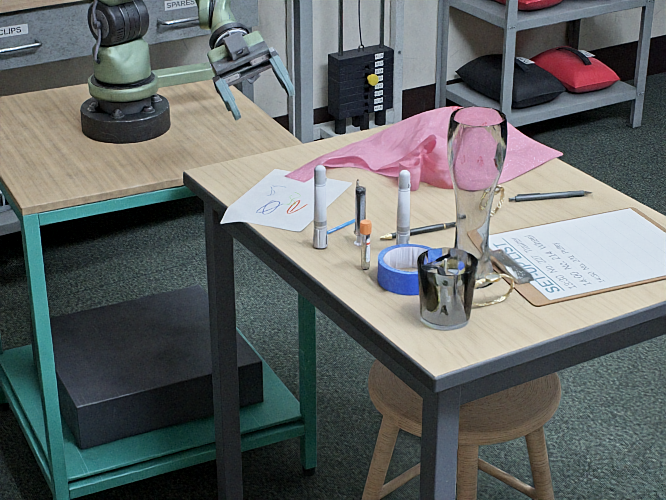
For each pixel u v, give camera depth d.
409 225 2.024
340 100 4.150
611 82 4.441
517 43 4.626
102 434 2.632
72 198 2.292
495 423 2.165
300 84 3.716
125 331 2.836
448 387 1.751
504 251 2.023
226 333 2.440
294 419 2.730
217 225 2.335
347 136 2.467
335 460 2.848
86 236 3.805
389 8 4.292
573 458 2.855
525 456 2.861
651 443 2.904
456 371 1.749
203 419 2.721
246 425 2.702
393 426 2.315
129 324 2.863
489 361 1.773
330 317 2.036
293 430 2.725
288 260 2.034
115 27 2.434
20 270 3.621
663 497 2.735
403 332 1.833
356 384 3.114
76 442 2.649
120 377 2.675
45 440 2.655
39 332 2.371
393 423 2.204
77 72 3.823
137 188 2.339
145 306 2.933
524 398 2.231
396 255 1.987
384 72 4.194
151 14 3.379
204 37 3.989
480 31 4.521
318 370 3.169
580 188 2.260
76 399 2.604
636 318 1.893
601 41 4.826
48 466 2.606
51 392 2.433
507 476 2.455
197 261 3.668
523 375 1.872
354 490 2.756
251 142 2.514
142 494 2.743
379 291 1.937
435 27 4.416
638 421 2.979
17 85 3.745
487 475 2.801
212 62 2.184
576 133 4.502
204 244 3.760
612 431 2.944
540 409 2.201
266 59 2.199
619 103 4.755
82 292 3.510
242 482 2.780
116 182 2.350
